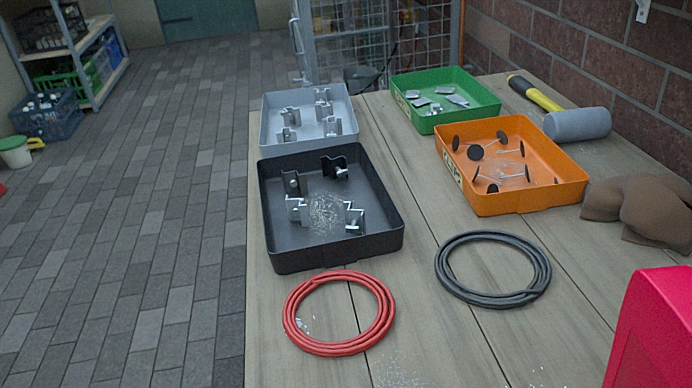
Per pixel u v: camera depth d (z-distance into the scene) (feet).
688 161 2.644
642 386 1.259
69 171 9.766
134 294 6.564
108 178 9.349
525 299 1.906
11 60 11.362
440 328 1.885
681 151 2.681
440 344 1.823
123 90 13.531
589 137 2.877
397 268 2.189
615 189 2.238
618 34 3.025
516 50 4.367
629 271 2.028
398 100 3.593
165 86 13.432
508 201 2.371
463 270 2.134
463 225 2.393
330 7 17.249
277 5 16.976
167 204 8.347
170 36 17.039
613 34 3.070
